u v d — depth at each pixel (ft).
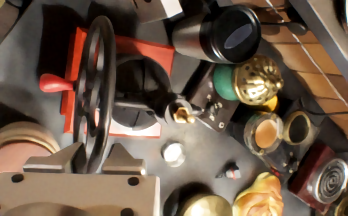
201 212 1.919
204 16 1.468
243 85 1.689
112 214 0.432
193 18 1.606
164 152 1.990
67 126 1.328
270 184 2.343
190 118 0.788
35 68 1.584
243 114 2.013
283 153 2.212
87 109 0.883
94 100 0.843
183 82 1.982
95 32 0.896
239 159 2.321
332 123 2.728
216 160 2.226
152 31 1.824
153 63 1.204
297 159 2.291
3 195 0.460
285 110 2.170
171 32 1.845
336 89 2.168
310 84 2.335
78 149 0.646
